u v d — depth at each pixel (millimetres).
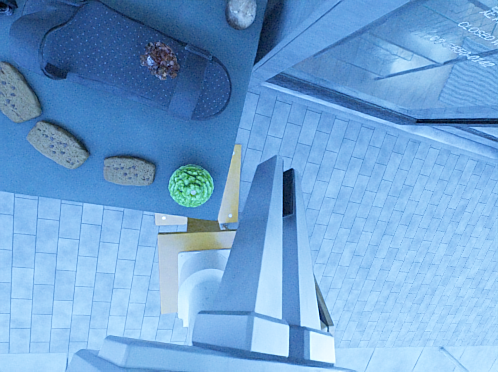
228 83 338
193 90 260
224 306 91
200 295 444
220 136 404
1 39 308
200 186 357
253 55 382
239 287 92
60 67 289
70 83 337
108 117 359
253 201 123
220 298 96
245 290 88
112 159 364
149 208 409
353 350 2040
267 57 447
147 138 379
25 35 221
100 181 380
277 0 423
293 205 129
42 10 247
